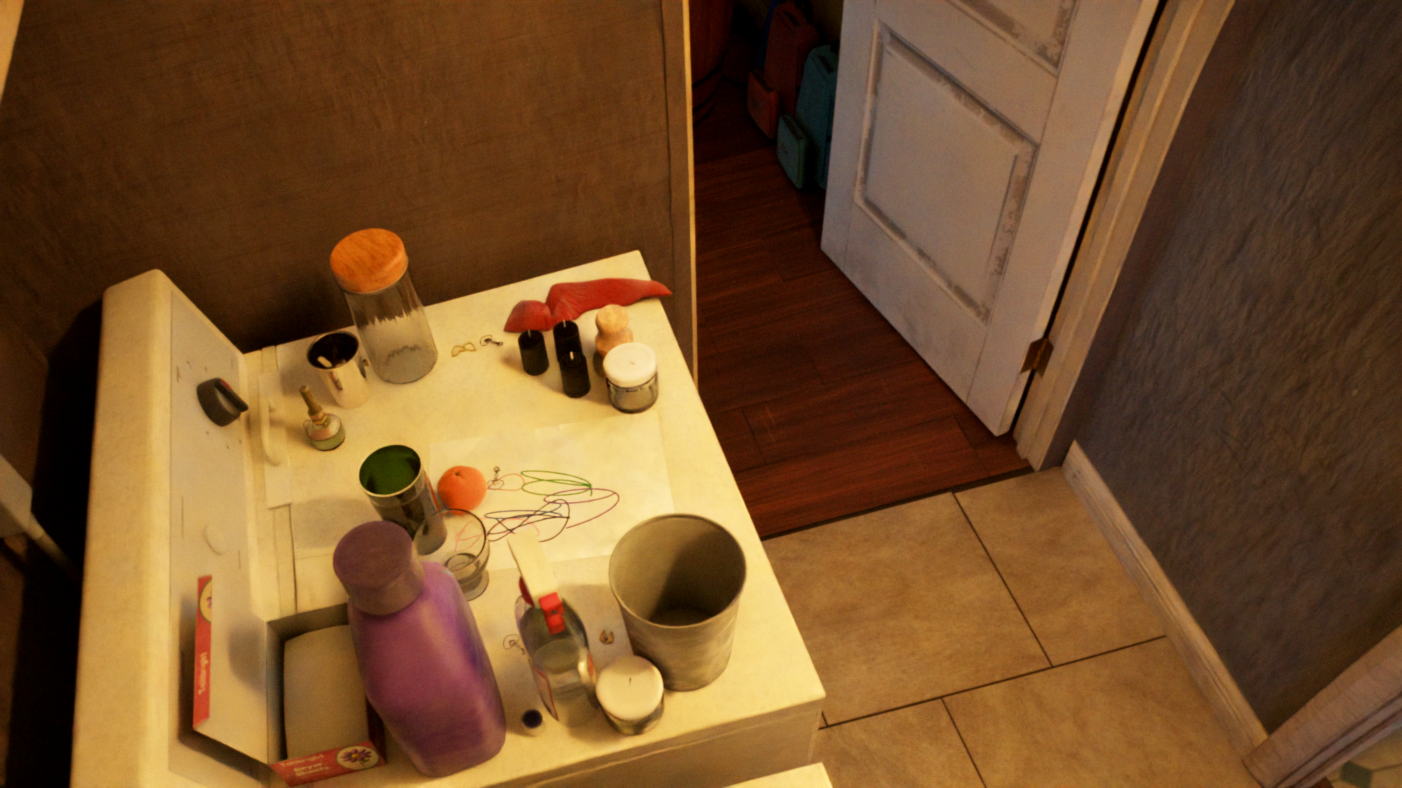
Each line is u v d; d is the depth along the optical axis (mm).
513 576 1129
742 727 1018
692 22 2688
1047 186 1756
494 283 1448
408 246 1366
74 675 1240
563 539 1146
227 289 1359
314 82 1153
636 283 1340
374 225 1328
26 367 1319
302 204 1279
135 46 1071
